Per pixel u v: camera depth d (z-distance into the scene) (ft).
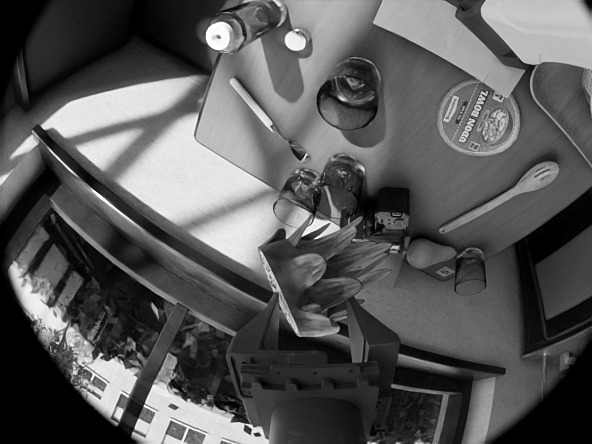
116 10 1.852
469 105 1.284
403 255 2.139
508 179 1.481
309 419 0.365
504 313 2.810
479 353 2.246
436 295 2.469
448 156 1.520
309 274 0.675
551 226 3.241
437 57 1.188
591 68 0.313
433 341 2.121
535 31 0.406
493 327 2.570
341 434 0.331
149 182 1.816
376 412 0.501
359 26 1.201
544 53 0.452
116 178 1.688
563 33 0.316
